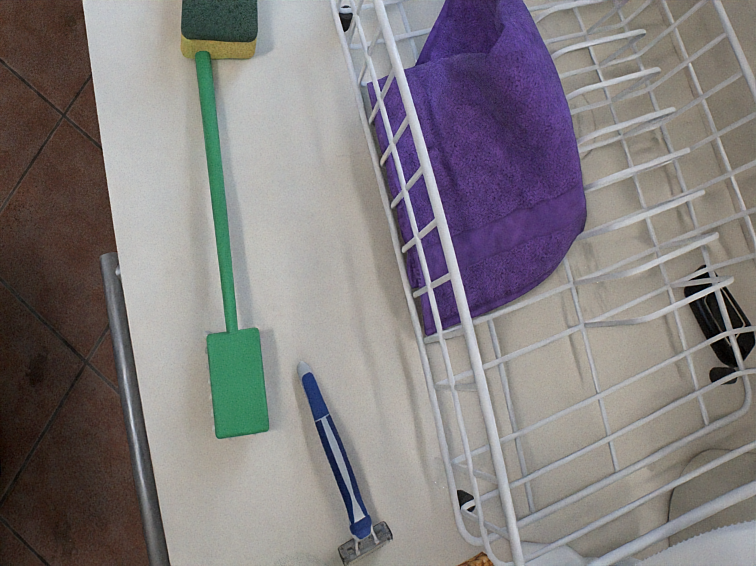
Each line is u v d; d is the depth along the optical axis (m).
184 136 0.504
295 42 0.530
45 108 1.488
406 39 0.533
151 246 0.479
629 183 0.499
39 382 1.309
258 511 0.425
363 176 0.497
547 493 0.426
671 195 0.496
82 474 1.257
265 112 0.511
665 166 0.504
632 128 0.514
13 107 1.487
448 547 0.417
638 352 0.456
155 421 0.442
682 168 0.504
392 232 0.460
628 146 0.509
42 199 1.424
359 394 0.449
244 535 0.420
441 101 0.464
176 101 0.513
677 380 0.449
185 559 0.415
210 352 0.429
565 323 0.464
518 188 0.441
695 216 0.465
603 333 0.461
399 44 0.531
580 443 0.437
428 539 0.419
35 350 1.328
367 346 0.459
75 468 1.260
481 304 0.442
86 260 1.387
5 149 1.457
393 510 0.425
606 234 0.485
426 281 0.399
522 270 0.440
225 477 0.432
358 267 0.476
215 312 0.465
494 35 0.482
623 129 0.513
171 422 0.442
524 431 0.418
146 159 0.498
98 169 1.447
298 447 0.438
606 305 0.468
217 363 0.427
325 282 0.473
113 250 1.394
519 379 0.452
